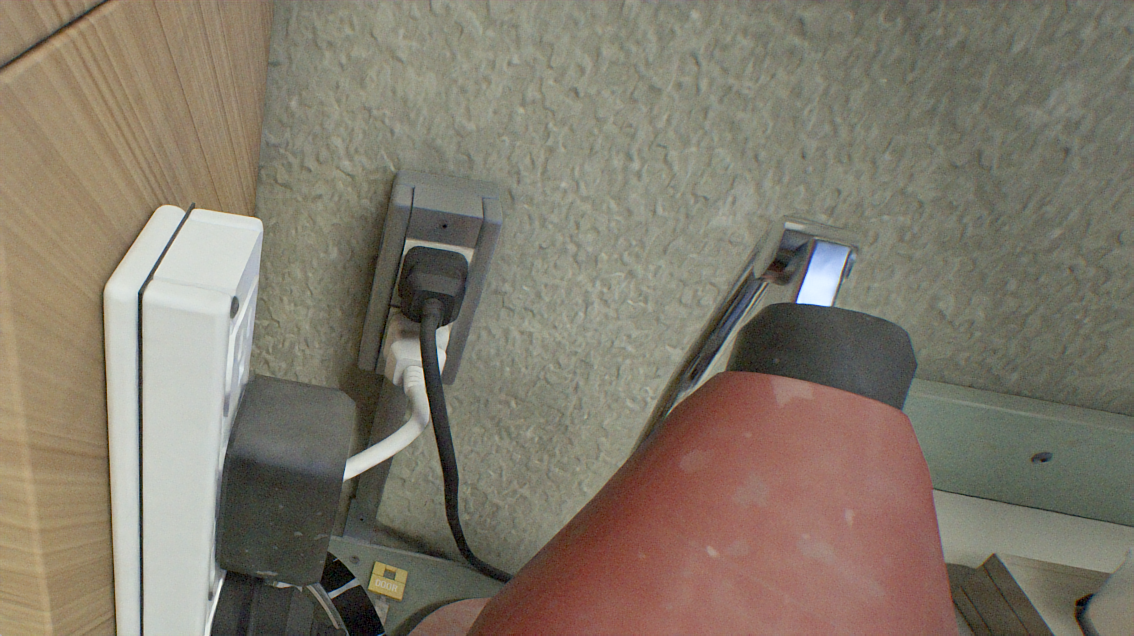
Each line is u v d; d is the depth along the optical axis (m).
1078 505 0.425
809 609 0.174
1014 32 0.321
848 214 0.378
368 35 0.378
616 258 0.418
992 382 0.412
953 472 0.429
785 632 0.173
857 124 0.354
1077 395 0.406
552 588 0.210
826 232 0.246
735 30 0.343
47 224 0.158
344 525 0.587
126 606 0.276
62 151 0.158
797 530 0.182
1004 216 0.363
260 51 0.364
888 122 0.351
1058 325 0.387
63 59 0.150
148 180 0.223
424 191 0.391
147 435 0.222
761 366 0.211
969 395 0.409
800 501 0.185
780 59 0.346
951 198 0.364
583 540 0.215
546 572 0.219
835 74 0.345
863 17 0.330
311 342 0.494
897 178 0.364
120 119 0.189
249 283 0.222
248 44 0.332
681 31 0.348
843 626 0.172
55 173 0.157
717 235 0.398
